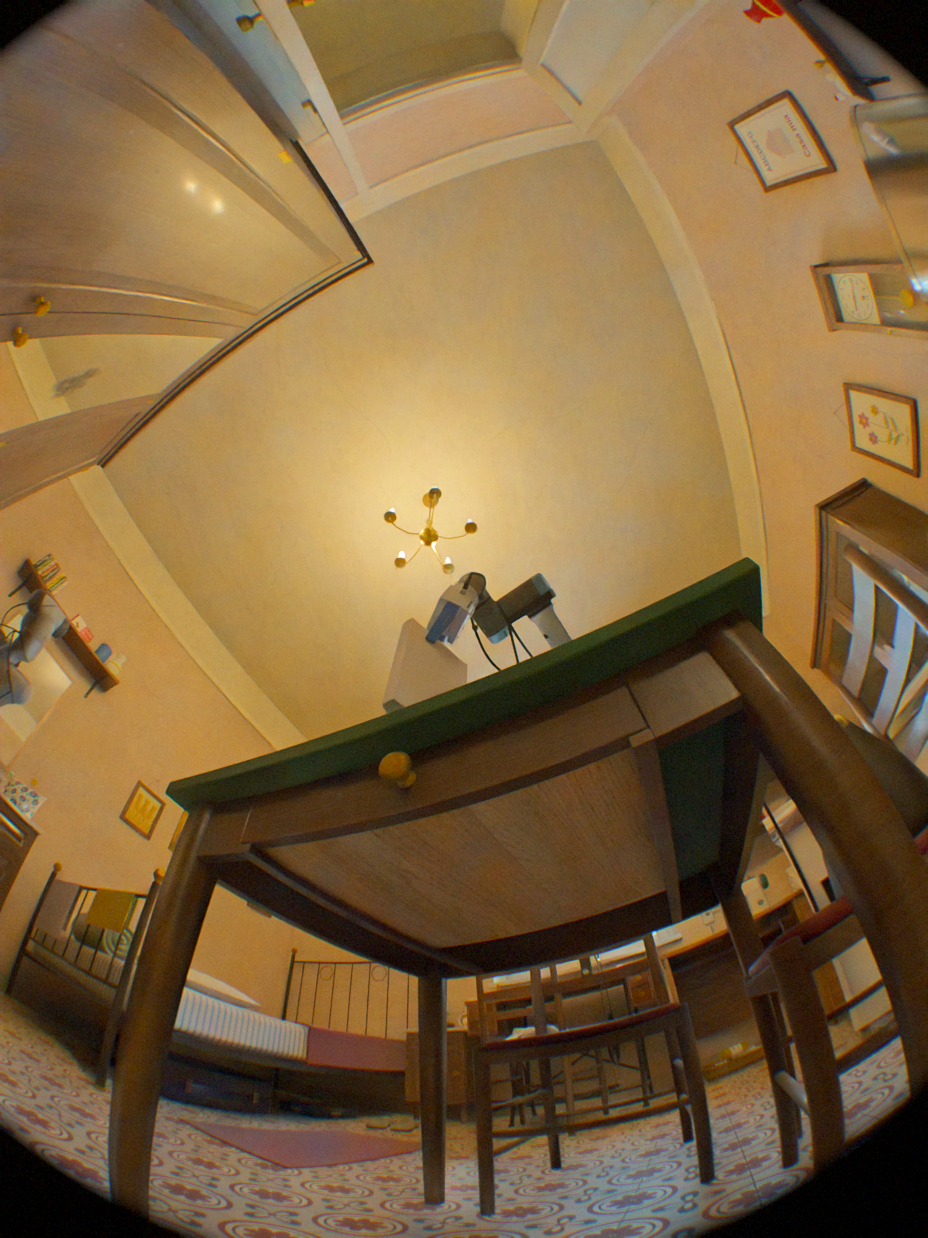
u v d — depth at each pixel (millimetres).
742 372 2097
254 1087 767
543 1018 736
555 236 2154
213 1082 659
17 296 330
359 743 430
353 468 2923
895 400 977
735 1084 493
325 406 2710
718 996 1144
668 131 1160
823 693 2213
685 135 1090
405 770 377
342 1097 1277
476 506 3068
